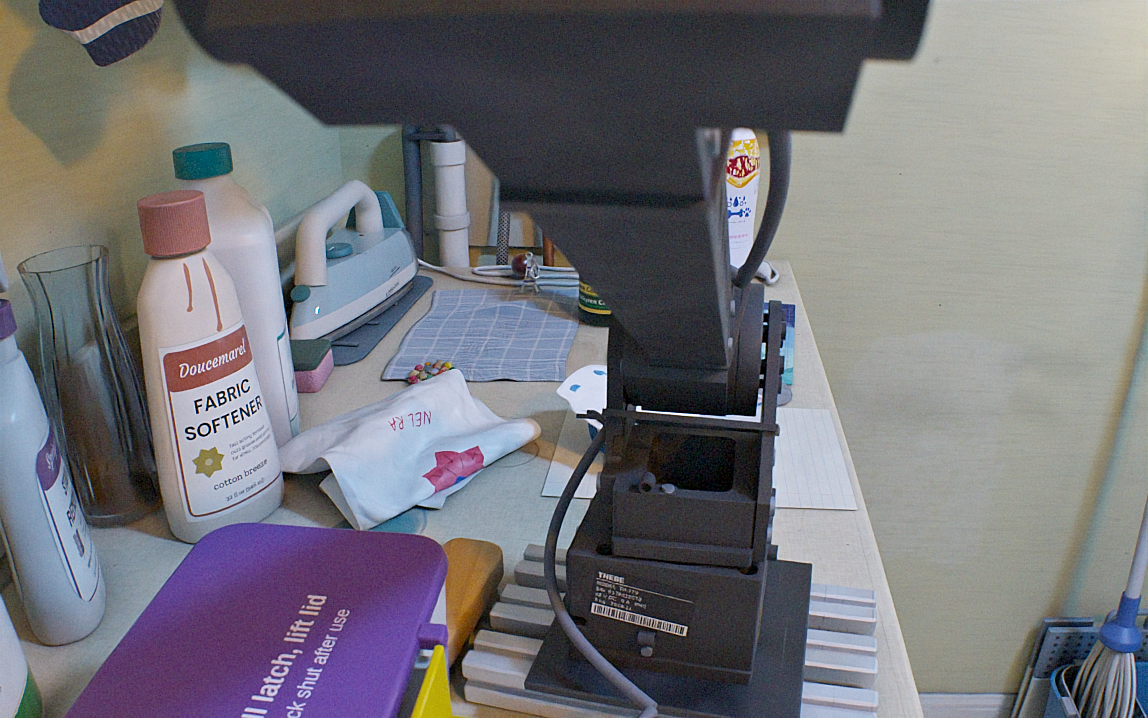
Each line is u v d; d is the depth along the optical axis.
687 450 0.469
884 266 1.212
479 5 0.081
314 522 0.636
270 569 0.378
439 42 0.088
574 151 0.119
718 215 0.189
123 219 0.752
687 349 0.334
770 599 0.492
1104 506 1.310
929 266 1.203
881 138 1.144
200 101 0.868
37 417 0.478
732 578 0.408
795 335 0.962
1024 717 1.423
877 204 1.180
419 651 0.348
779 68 0.087
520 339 0.961
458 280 1.160
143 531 0.621
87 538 0.529
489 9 0.081
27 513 0.469
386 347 0.949
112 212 0.735
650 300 0.233
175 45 0.812
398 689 0.313
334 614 0.350
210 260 0.571
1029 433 1.279
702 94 0.096
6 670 0.394
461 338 0.966
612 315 0.425
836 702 0.424
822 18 0.076
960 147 1.133
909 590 1.417
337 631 0.340
